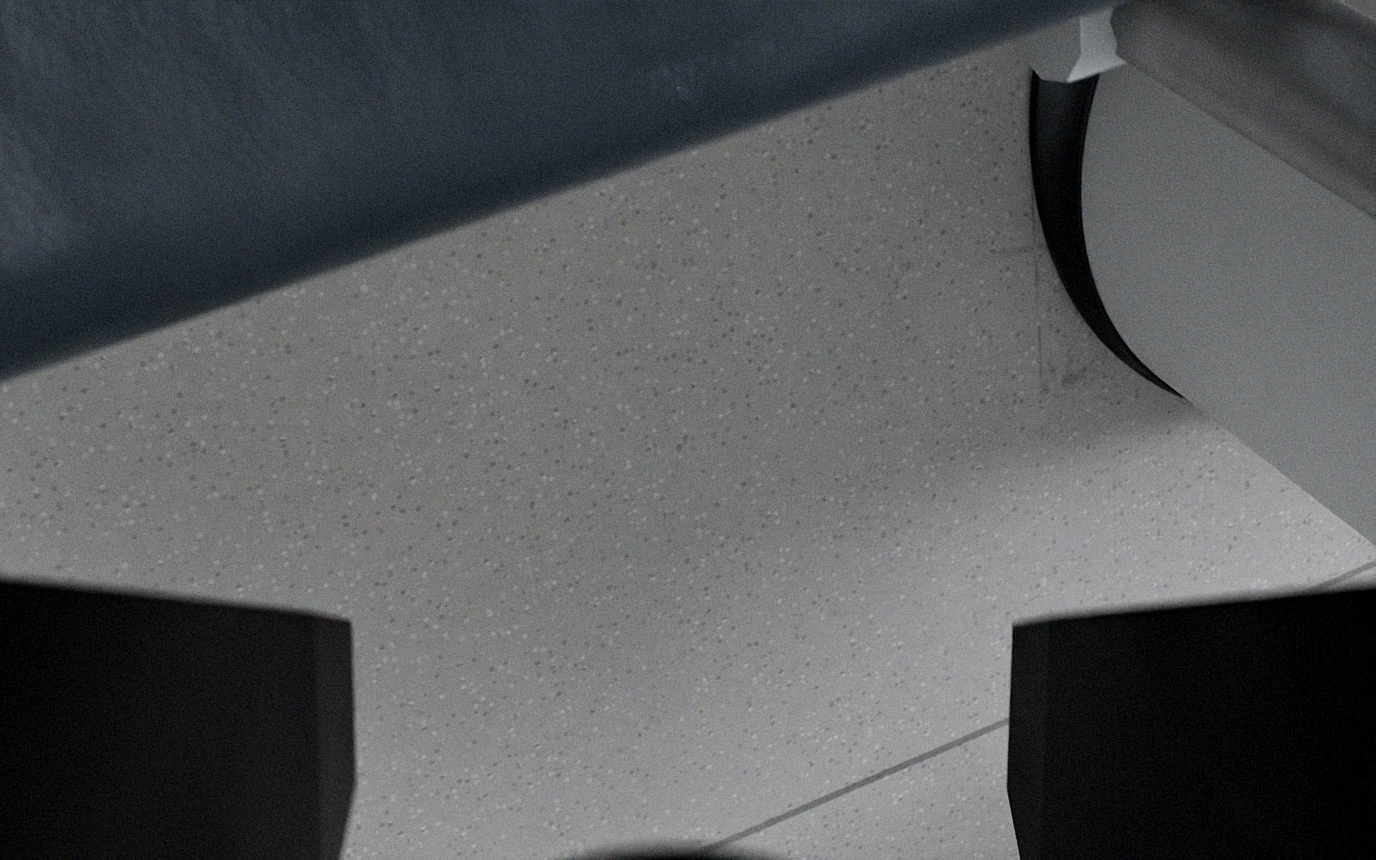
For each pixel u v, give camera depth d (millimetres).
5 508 1103
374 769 1253
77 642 107
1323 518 1464
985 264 1274
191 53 236
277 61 240
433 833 1287
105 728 111
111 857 112
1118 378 1347
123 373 1098
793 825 1393
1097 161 1232
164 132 238
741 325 1227
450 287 1148
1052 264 1292
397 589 1210
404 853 1285
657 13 255
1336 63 387
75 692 107
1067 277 1289
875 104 1202
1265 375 1160
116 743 112
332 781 148
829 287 1239
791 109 275
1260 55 398
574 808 1320
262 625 131
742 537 1286
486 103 251
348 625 154
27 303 242
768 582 1307
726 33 260
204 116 239
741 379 1241
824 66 270
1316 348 1115
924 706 1395
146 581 1150
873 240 1237
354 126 246
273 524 1165
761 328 1232
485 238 1144
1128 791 128
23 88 230
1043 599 1397
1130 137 1207
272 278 256
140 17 232
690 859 61
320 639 143
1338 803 102
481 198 261
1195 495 1411
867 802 1410
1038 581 1389
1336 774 102
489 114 253
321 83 243
